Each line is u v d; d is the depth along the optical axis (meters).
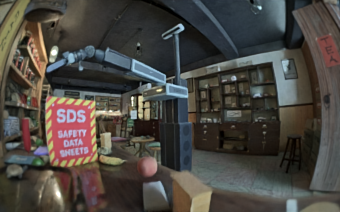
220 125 2.837
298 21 0.631
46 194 0.127
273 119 2.079
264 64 2.180
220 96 3.029
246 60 2.707
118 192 0.288
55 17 0.630
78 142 0.455
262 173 1.370
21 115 0.860
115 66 0.736
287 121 1.933
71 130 0.431
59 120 0.383
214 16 1.765
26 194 0.079
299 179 0.785
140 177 0.403
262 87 2.416
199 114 3.620
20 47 0.613
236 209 0.190
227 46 2.390
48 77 3.046
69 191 0.179
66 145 0.398
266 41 2.190
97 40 2.293
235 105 2.837
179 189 0.198
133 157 0.633
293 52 1.736
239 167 1.798
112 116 5.426
